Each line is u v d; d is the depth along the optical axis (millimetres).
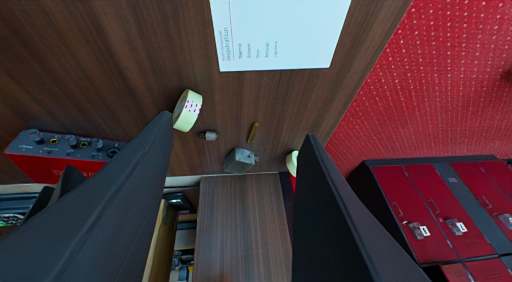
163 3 193
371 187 2024
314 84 291
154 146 52
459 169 2150
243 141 382
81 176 268
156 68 245
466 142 2075
